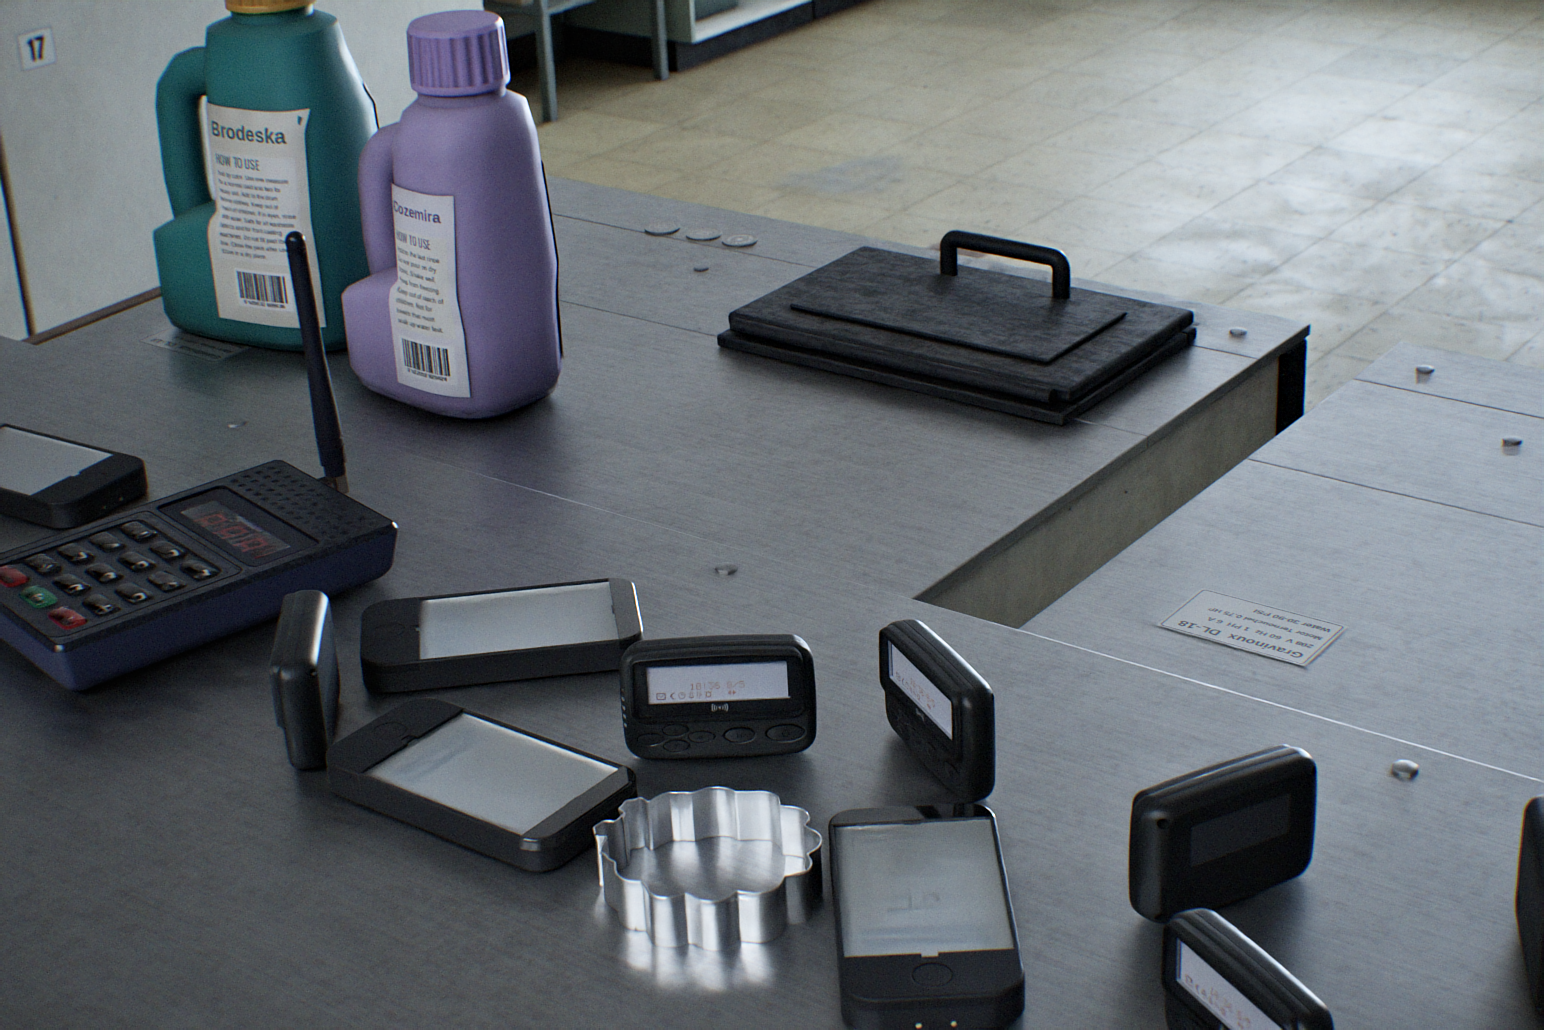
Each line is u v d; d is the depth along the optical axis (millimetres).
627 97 6753
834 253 1645
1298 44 6936
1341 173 5869
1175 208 5689
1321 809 978
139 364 1521
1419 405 1371
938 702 992
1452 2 7291
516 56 7017
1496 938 894
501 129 1352
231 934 935
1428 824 965
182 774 1044
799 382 1444
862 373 1439
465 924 934
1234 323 1496
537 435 1391
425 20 1353
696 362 1480
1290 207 5660
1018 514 1269
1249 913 917
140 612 1112
